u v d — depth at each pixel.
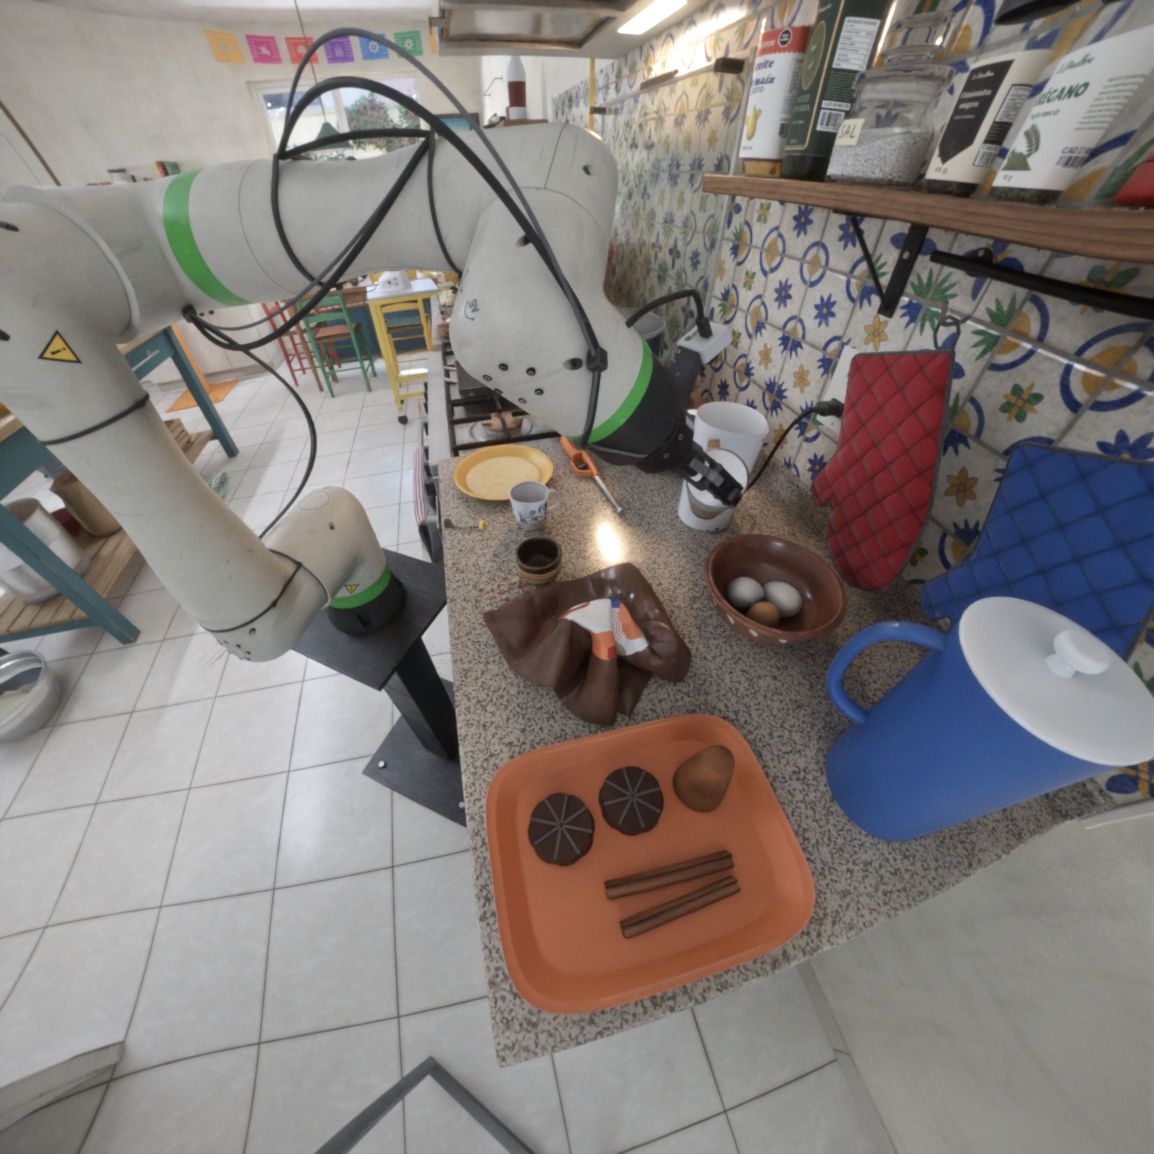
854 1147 0.701
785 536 0.673
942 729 0.269
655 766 0.424
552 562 0.568
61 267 0.271
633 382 0.309
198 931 0.964
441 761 1.301
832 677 0.363
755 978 0.302
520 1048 0.276
